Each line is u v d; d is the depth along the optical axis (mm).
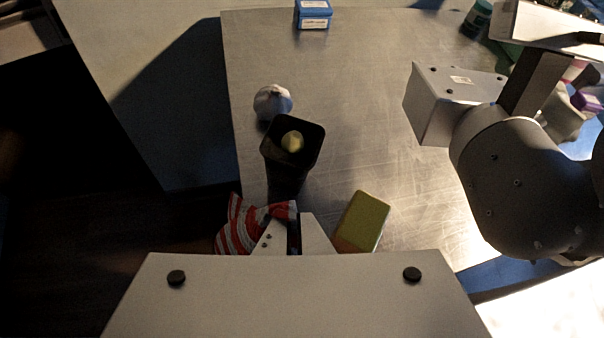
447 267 91
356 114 409
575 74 469
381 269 92
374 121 406
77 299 933
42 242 1016
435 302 78
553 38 145
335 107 411
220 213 1189
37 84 1439
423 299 80
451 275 88
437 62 499
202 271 91
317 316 76
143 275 88
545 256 157
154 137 817
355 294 83
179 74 647
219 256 99
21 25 474
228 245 253
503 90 196
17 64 1509
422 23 565
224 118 823
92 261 1015
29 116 1321
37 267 961
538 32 144
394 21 553
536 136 170
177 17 524
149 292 82
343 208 333
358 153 375
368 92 435
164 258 96
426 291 82
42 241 1018
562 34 143
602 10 796
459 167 215
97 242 1057
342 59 469
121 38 525
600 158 109
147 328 70
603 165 107
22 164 1177
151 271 90
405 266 93
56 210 1095
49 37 527
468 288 1121
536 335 267
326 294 83
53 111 1354
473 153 197
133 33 525
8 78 1443
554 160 151
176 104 728
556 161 151
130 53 561
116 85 621
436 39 540
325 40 491
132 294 80
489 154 183
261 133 375
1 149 1199
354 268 93
